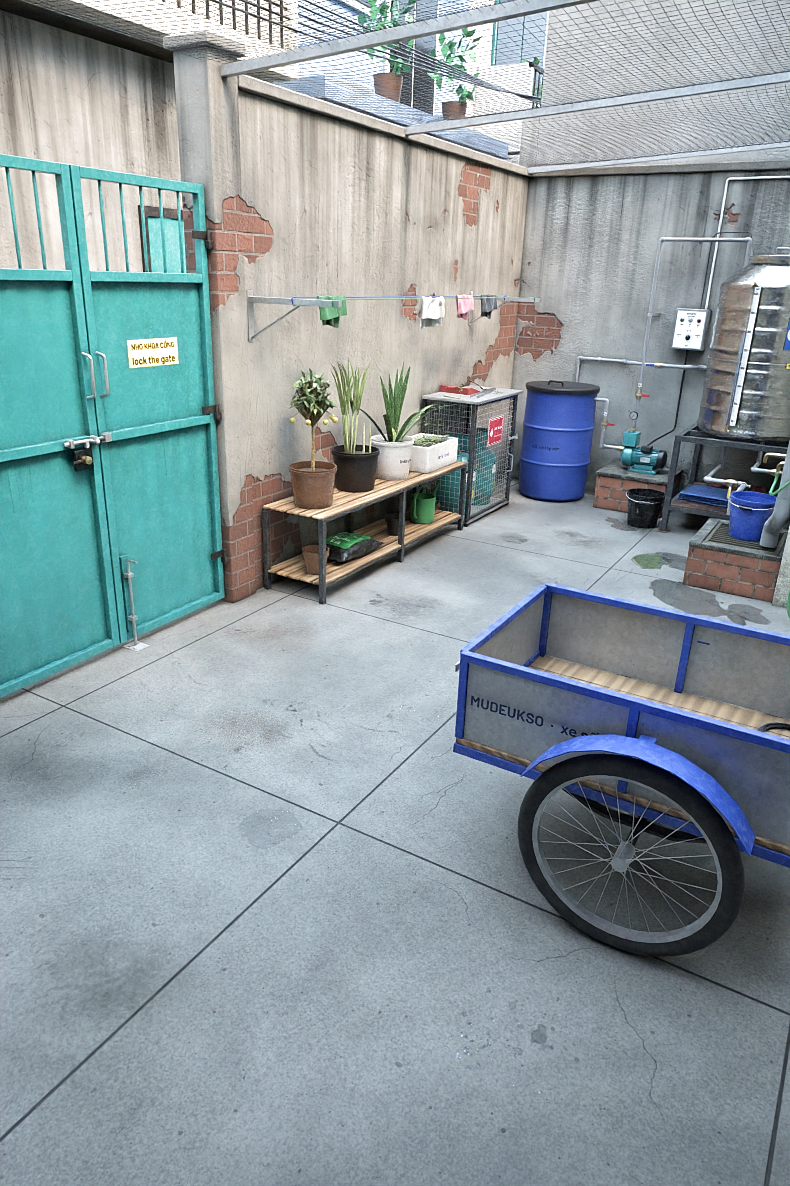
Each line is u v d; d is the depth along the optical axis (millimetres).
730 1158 1690
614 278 6445
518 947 2208
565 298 6692
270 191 4019
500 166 6017
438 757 3071
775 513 4501
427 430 5992
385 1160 1665
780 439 5499
